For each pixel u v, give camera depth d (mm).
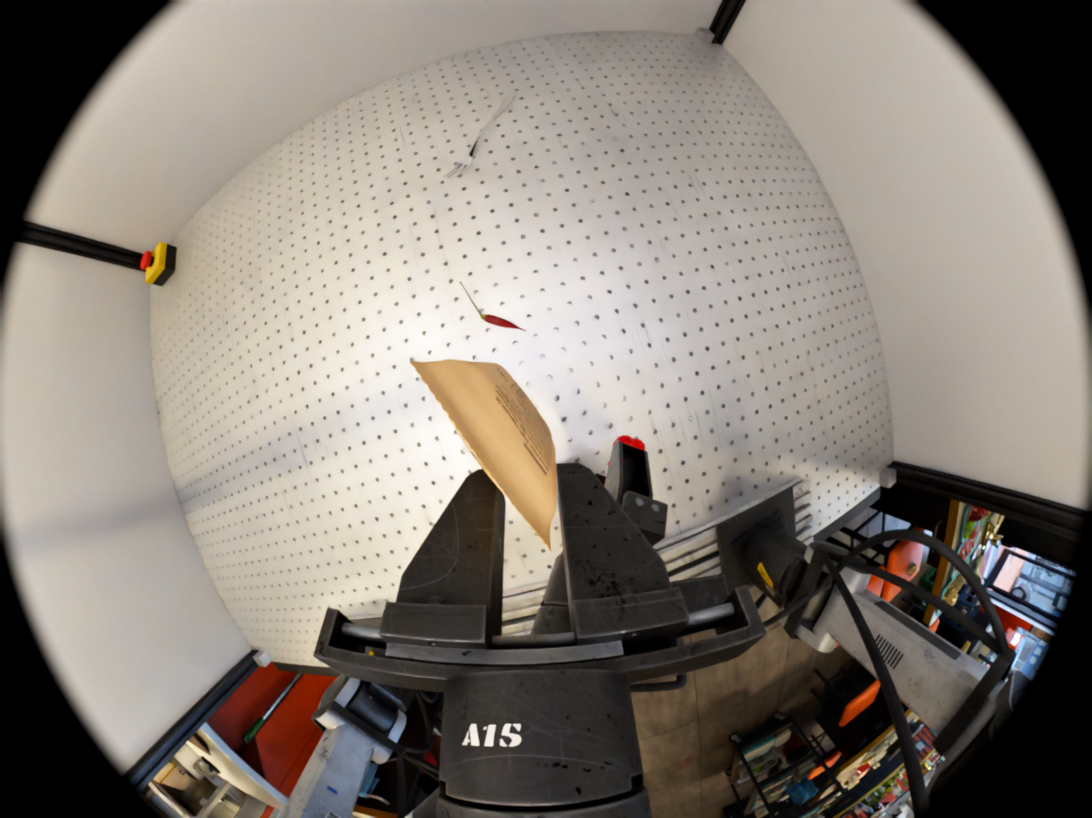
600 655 81
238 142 293
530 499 120
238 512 406
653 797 1376
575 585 102
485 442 117
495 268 381
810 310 383
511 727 53
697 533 393
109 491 230
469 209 375
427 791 723
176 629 272
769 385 391
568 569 108
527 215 376
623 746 53
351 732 205
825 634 198
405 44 285
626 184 372
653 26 324
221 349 385
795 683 1278
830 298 381
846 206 340
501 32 318
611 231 378
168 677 192
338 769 151
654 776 1337
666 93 357
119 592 181
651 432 396
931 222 191
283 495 402
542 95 359
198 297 377
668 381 391
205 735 220
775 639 1238
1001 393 145
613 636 82
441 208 375
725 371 390
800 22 156
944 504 498
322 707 215
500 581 123
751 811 847
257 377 389
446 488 400
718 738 1307
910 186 196
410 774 591
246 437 396
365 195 371
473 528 125
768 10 181
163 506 359
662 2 257
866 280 370
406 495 401
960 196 120
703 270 381
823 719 1208
